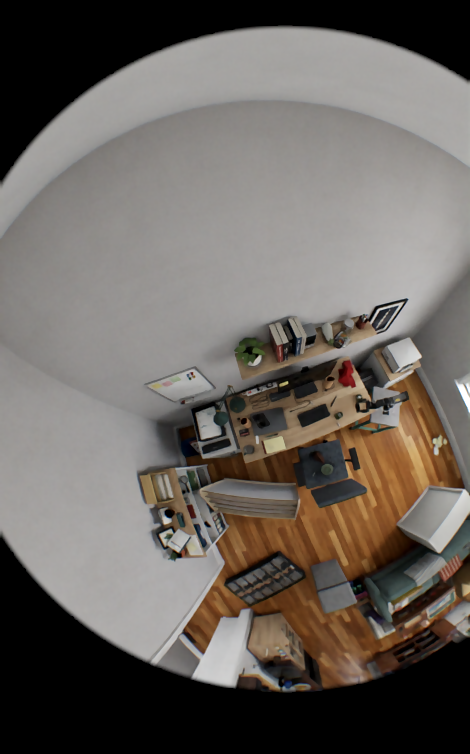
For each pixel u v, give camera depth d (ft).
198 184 1.327
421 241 2.978
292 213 2.007
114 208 1.082
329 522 6.260
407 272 3.827
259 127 0.962
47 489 1.145
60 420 2.164
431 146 1.122
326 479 5.873
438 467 6.954
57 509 1.121
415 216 2.377
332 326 4.723
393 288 4.263
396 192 1.922
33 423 1.418
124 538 2.236
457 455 6.898
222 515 6.173
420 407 8.436
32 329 1.310
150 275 1.991
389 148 1.271
